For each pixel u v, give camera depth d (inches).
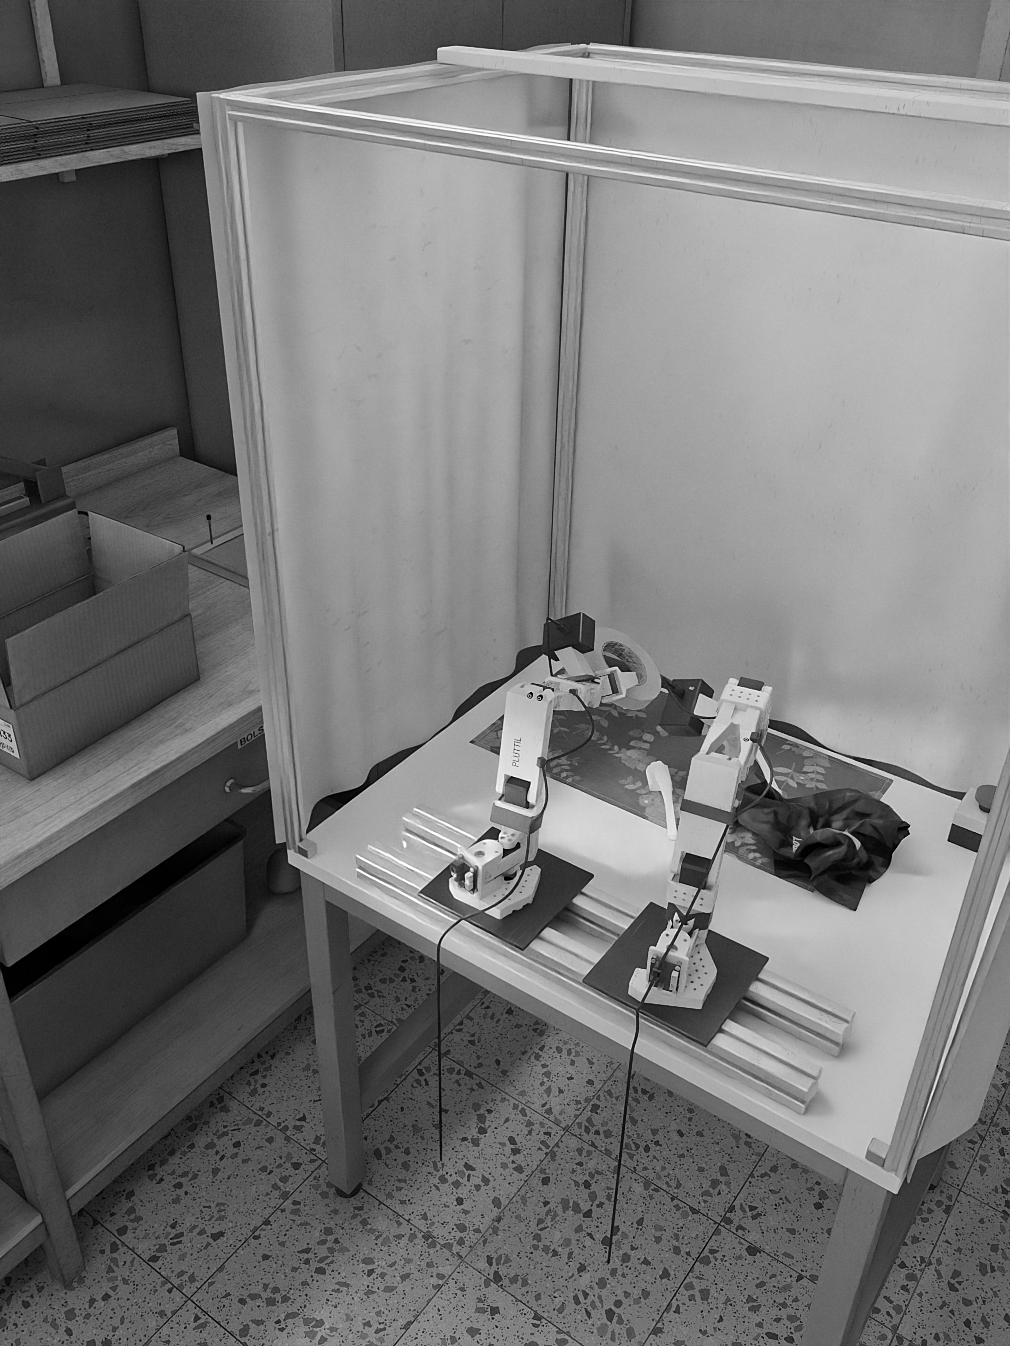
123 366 91.64
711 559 73.02
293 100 47.35
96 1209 78.74
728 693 56.22
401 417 61.22
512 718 56.59
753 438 67.80
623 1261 76.51
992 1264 76.86
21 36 76.95
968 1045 46.49
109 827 63.69
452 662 73.11
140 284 90.45
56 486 82.85
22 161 67.61
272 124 43.75
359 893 62.19
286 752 60.49
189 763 65.34
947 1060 44.89
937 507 63.03
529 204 65.30
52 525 68.68
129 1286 74.47
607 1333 72.66
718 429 69.12
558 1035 91.52
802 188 33.85
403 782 69.39
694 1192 80.69
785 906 61.53
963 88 52.79
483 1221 78.60
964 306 57.86
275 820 63.90
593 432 73.45
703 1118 85.58
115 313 89.50
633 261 67.18
